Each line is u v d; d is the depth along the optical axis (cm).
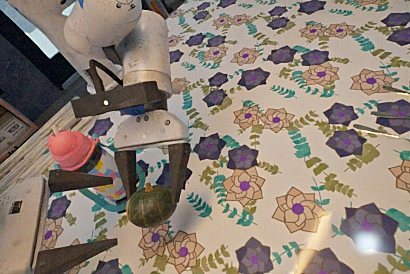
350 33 60.9
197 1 98.5
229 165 49.7
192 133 58.0
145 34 38.3
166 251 43.6
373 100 48.1
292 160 46.1
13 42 211.4
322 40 62.6
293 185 43.3
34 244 29.4
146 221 34.2
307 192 41.9
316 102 52.1
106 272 44.8
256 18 77.9
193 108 63.0
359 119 46.7
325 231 37.7
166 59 40.0
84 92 79.5
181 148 35.7
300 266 36.0
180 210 47.4
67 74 257.5
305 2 74.7
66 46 64.7
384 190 38.3
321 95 52.7
